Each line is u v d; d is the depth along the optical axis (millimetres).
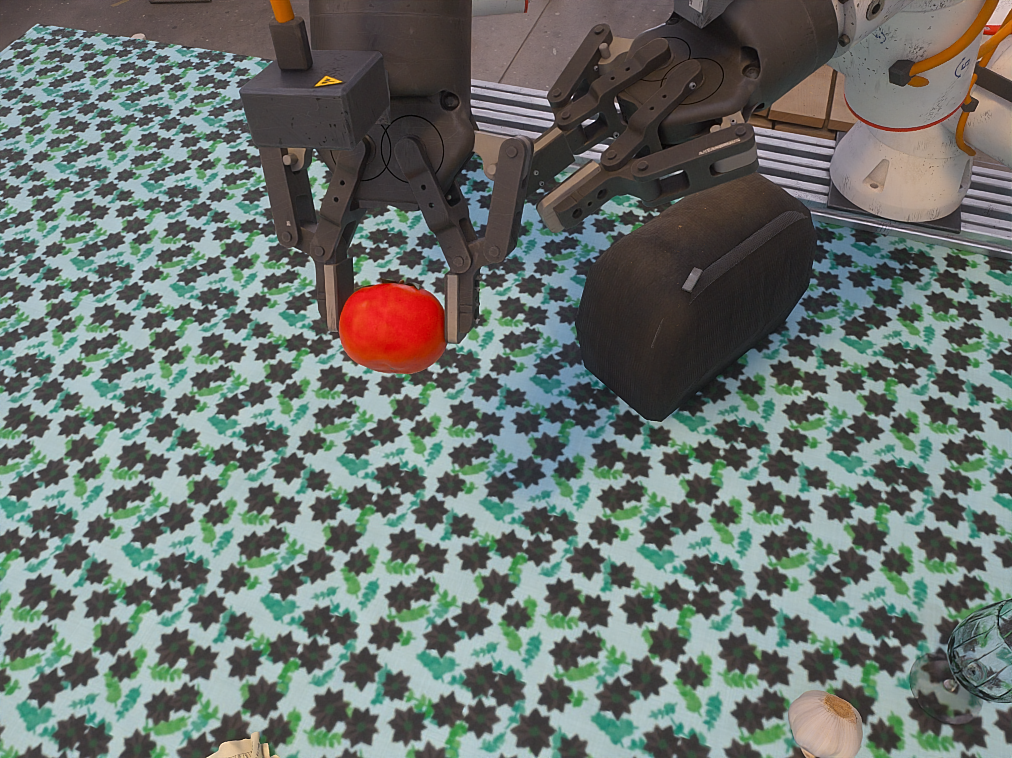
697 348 655
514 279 848
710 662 594
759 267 661
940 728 557
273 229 915
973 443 699
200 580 654
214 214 936
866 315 795
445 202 365
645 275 635
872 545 645
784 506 671
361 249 887
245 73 1122
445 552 660
